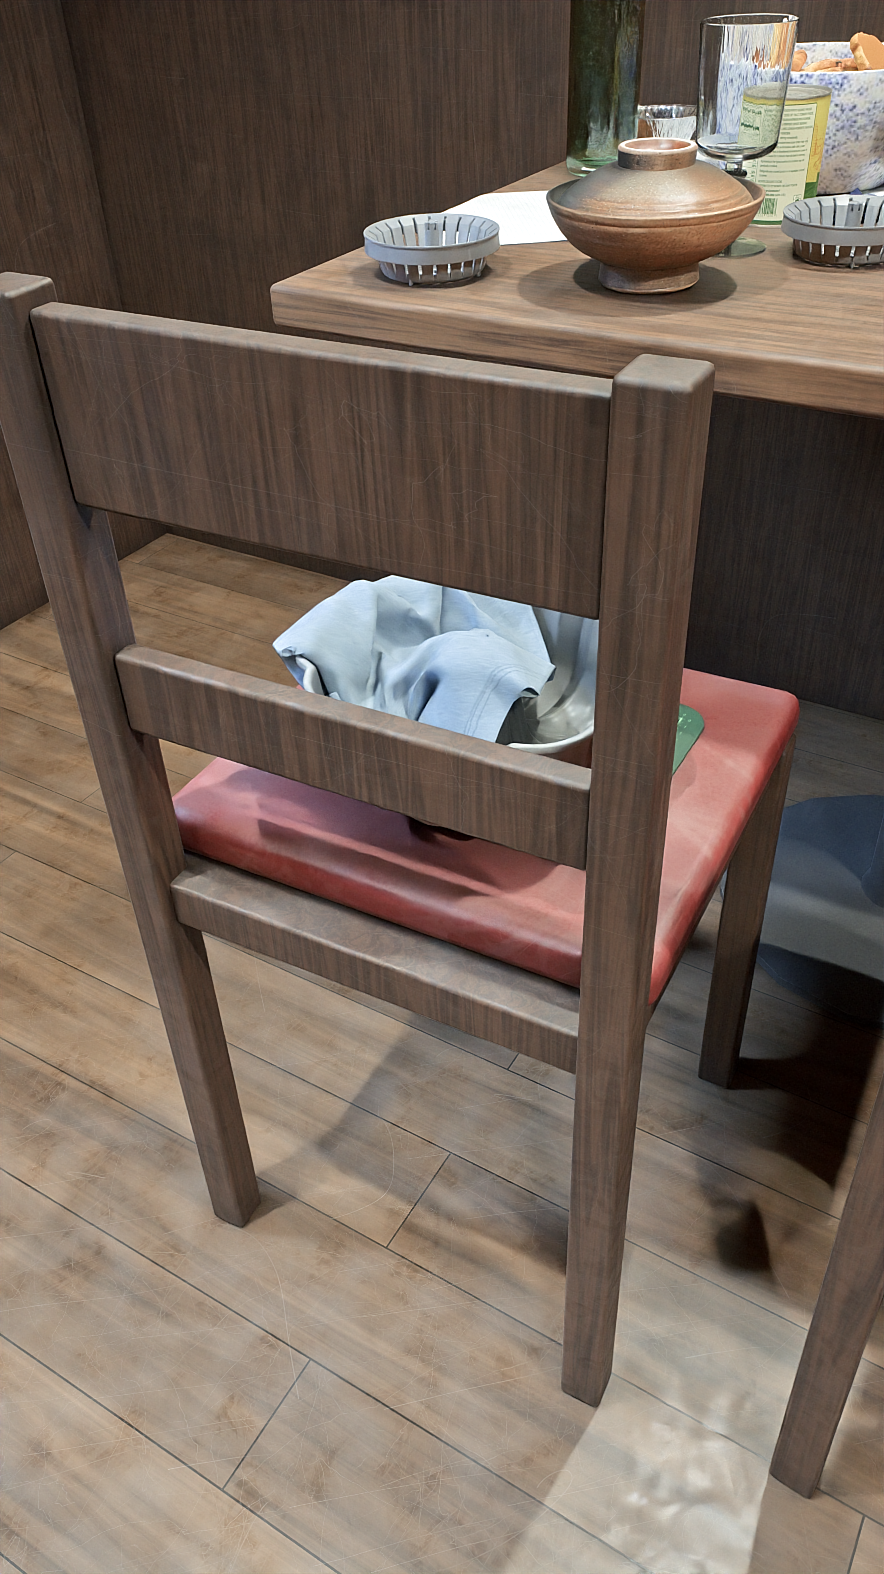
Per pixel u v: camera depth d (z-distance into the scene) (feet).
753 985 4.460
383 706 2.909
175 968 3.013
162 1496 3.130
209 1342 3.448
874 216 3.342
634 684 1.840
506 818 2.178
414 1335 3.441
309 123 5.664
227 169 6.037
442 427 1.776
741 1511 3.053
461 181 5.424
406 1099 4.100
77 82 6.229
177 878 2.886
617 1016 2.300
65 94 6.193
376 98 5.424
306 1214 3.762
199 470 2.057
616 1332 3.427
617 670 1.840
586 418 1.658
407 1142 3.961
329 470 1.923
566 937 2.498
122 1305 3.548
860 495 5.251
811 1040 4.243
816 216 3.360
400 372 1.758
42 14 5.956
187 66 5.842
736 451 5.436
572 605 1.844
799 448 5.278
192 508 2.116
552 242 3.527
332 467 1.916
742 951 3.686
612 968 2.230
